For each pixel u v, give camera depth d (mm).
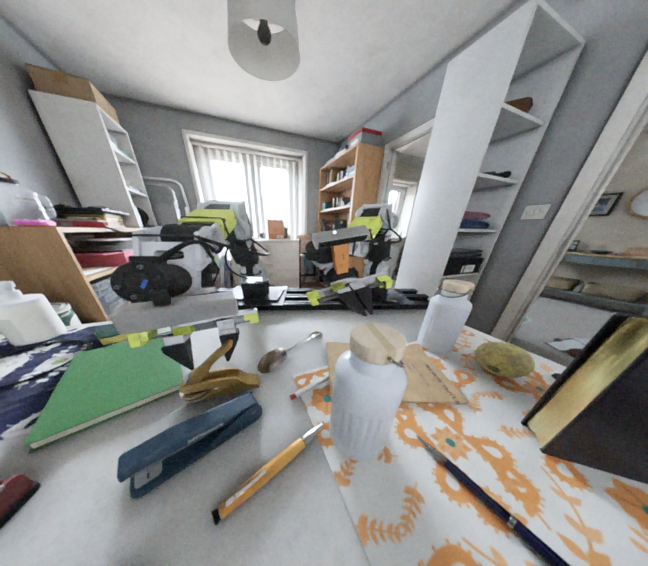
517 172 939
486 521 169
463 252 1043
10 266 754
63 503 176
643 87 650
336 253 325
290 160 2442
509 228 1023
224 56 1190
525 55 780
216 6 924
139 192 1541
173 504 177
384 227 520
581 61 756
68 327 484
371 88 1438
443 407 278
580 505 179
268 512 173
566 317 1903
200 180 2190
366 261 621
